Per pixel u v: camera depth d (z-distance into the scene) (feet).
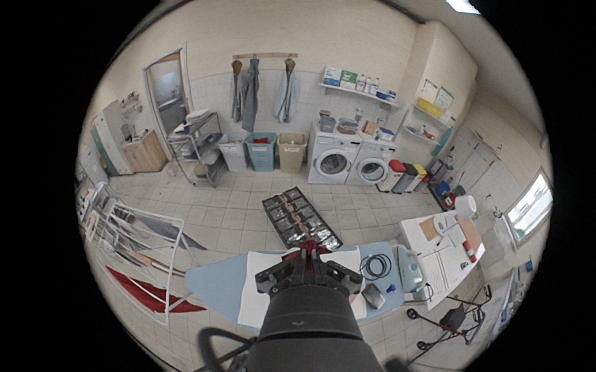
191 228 4.104
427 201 7.475
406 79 4.282
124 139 2.952
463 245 2.157
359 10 2.213
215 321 2.160
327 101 5.553
